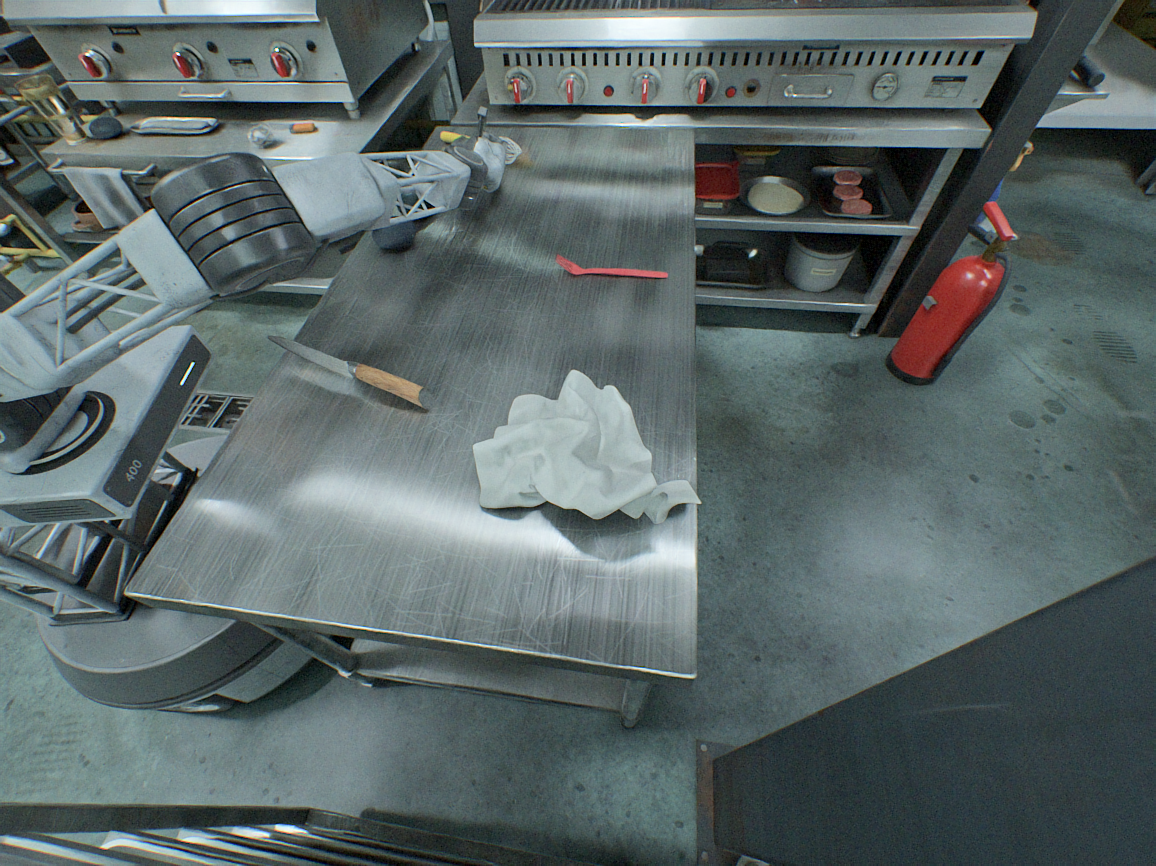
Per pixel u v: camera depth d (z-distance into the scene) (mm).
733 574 1283
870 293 1618
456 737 1097
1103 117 2189
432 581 592
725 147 1754
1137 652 213
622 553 601
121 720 1149
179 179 480
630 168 1155
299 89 1457
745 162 1671
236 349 1884
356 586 592
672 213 1035
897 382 1635
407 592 585
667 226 1008
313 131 1501
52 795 1069
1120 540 1288
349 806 1033
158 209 504
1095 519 1324
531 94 1319
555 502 602
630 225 1016
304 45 1371
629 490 554
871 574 1266
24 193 2713
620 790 1027
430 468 687
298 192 561
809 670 1143
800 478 1440
